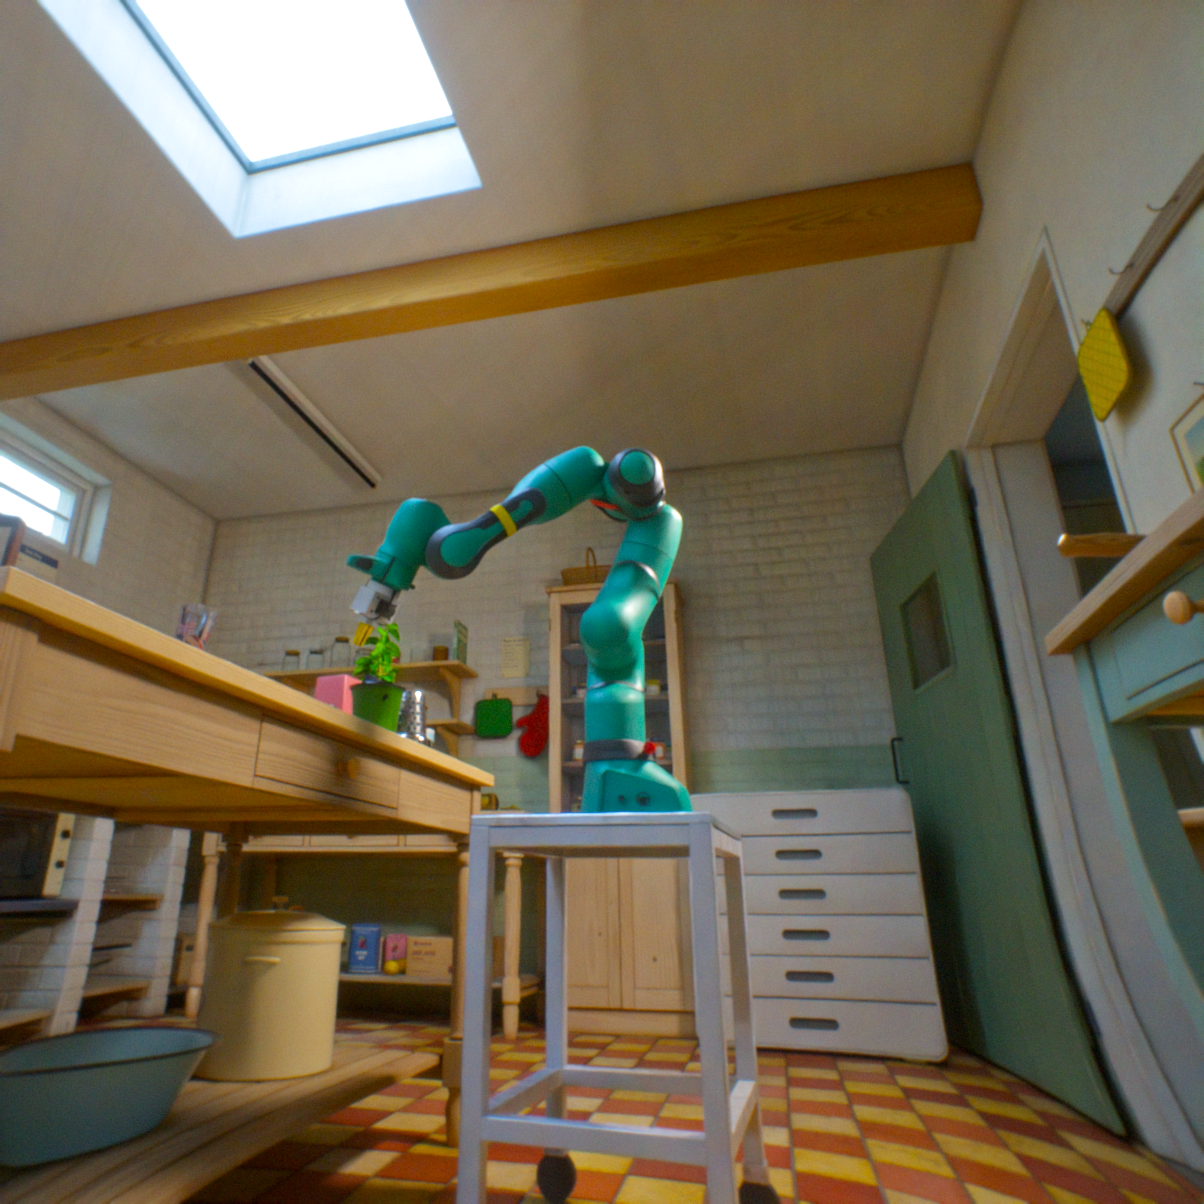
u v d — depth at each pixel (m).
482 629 4.415
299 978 1.634
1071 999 2.337
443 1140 1.815
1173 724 1.111
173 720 1.035
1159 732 2.986
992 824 2.718
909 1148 1.877
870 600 3.948
